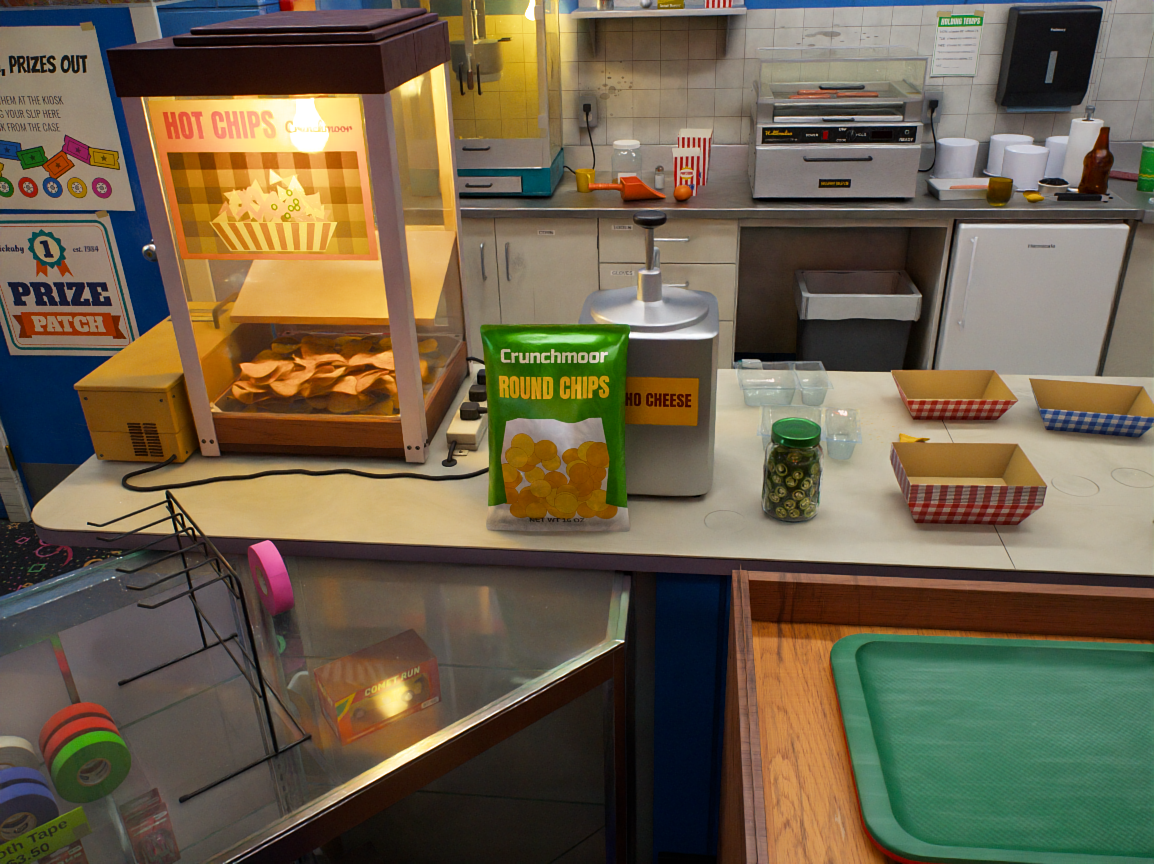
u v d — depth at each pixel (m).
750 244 4.081
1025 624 1.156
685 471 1.444
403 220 1.440
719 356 3.684
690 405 1.394
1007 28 3.591
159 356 1.665
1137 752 0.979
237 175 1.414
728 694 1.197
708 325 1.384
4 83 2.708
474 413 1.658
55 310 3.013
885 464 1.556
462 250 1.814
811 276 3.836
